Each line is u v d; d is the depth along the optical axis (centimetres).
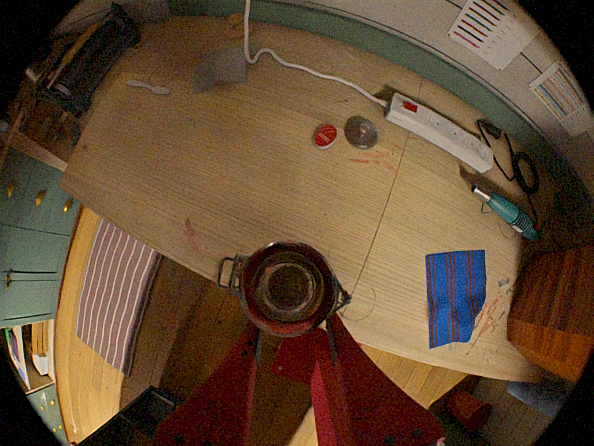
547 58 18.7
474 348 39.0
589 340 13.3
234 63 43.6
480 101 42.3
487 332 39.4
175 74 45.0
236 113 43.7
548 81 23.5
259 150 42.9
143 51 46.3
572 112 23.3
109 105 44.2
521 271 41.0
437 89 45.6
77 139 45.3
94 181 41.9
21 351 70.8
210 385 9.6
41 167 79.0
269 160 42.7
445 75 41.7
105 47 42.1
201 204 41.6
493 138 44.6
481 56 32.1
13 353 66.0
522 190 43.3
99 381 117.1
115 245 128.6
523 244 41.7
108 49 45.7
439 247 41.3
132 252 128.2
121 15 38.9
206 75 43.6
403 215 41.9
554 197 43.5
